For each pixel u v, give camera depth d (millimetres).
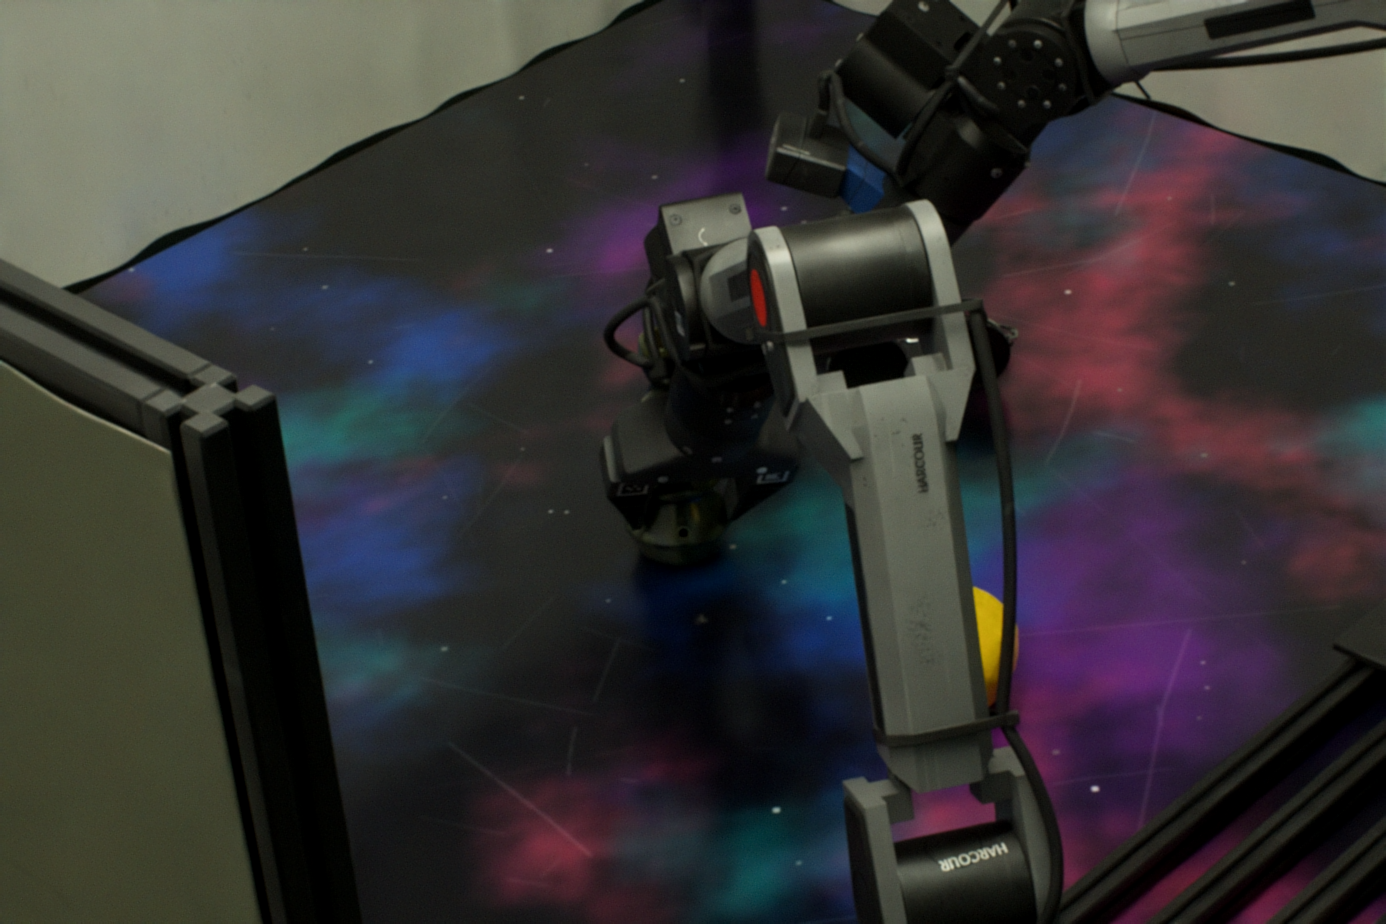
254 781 1019
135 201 2365
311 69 2444
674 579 1979
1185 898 1667
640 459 1863
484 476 2091
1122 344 2177
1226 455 2054
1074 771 1795
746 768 1817
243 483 975
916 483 1420
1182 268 2259
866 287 1436
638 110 2522
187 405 961
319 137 2474
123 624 1003
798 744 1833
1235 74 2400
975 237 2315
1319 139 2386
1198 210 2328
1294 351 2155
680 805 1793
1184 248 2282
